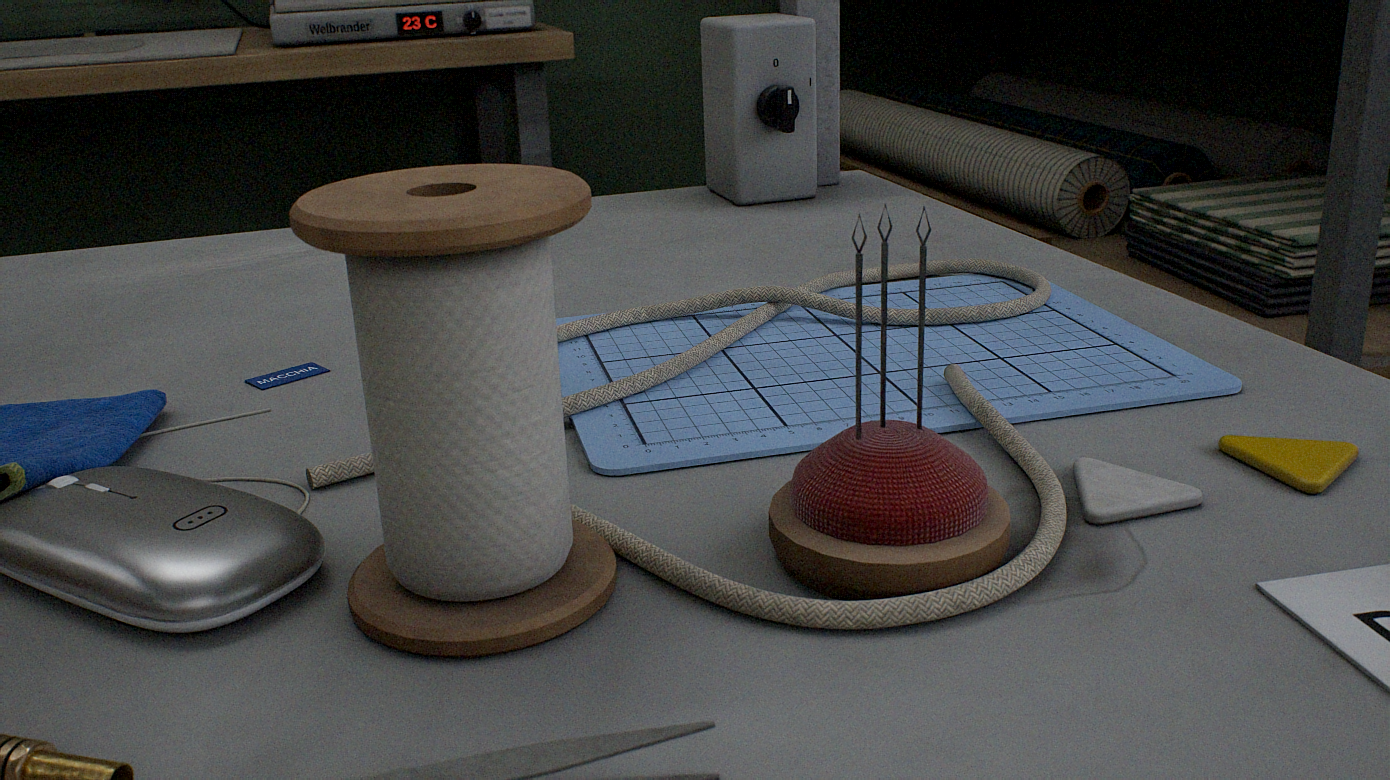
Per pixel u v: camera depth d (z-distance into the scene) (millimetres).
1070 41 2608
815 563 333
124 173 2448
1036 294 555
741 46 761
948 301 575
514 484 315
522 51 1961
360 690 305
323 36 1937
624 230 748
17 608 350
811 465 348
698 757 275
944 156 2175
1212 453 413
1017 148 1998
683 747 278
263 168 2518
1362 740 271
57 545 346
